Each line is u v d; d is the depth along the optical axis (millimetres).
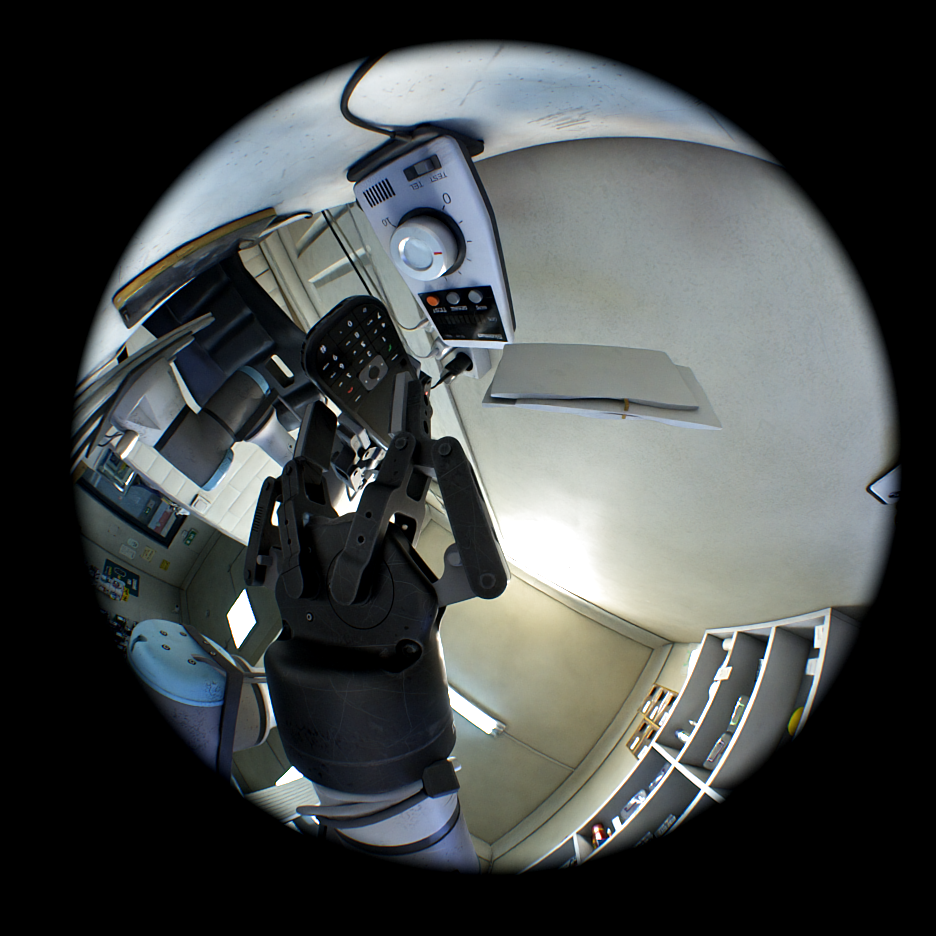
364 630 67
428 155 87
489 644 1501
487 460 757
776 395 153
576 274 228
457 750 982
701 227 108
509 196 186
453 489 83
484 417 587
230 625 1624
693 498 345
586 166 122
